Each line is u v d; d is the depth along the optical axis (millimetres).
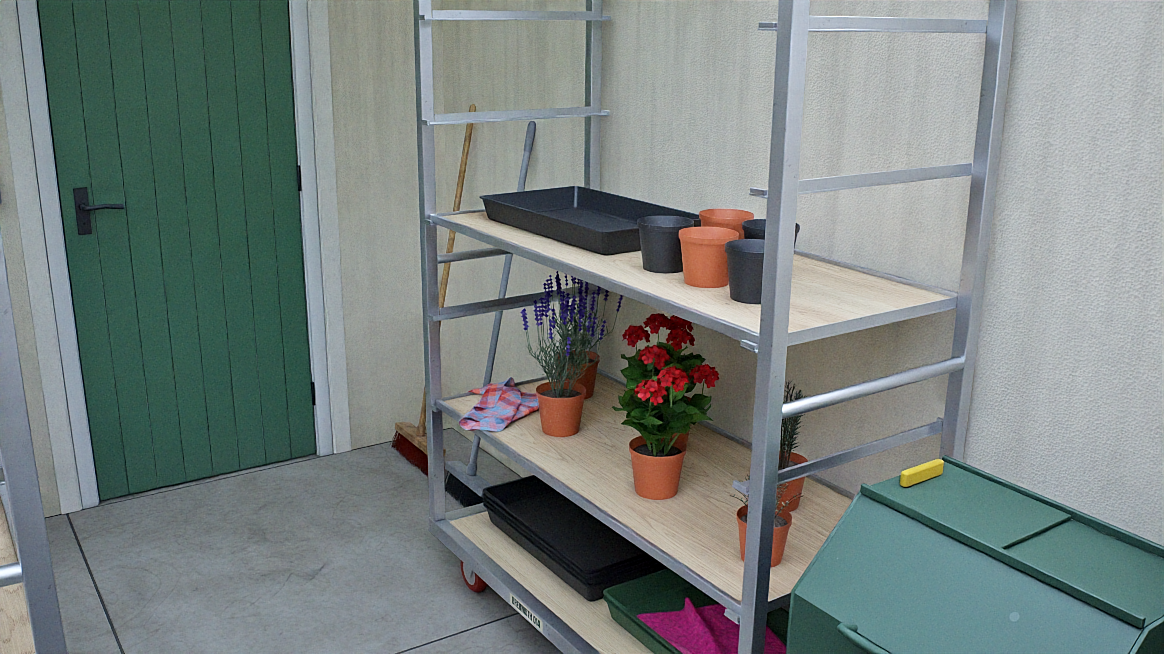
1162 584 1469
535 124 3338
